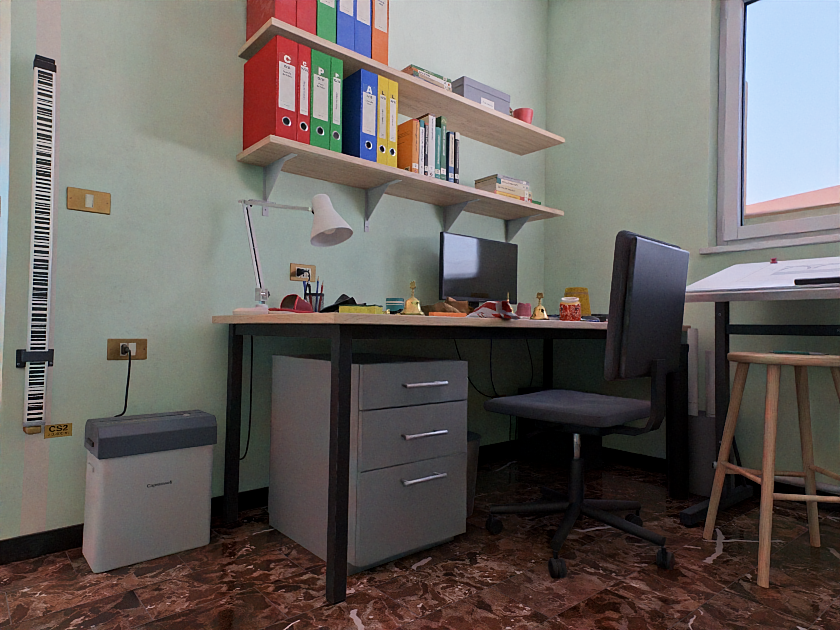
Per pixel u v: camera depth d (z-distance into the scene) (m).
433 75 2.402
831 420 2.228
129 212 1.839
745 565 1.669
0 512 1.617
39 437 1.676
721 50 2.682
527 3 3.241
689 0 2.714
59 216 1.714
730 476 2.186
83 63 1.764
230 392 1.935
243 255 2.091
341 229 1.886
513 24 3.156
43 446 1.682
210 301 2.008
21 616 1.332
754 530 1.965
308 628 1.273
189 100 1.971
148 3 1.891
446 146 2.452
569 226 3.193
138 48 1.868
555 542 1.570
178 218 1.940
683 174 2.701
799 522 2.065
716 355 2.198
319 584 1.486
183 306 1.946
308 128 1.950
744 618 1.363
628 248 1.526
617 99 2.986
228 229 2.055
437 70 2.764
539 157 3.306
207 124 2.011
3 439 1.622
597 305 3.037
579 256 3.135
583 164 3.135
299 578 1.520
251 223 2.035
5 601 1.404
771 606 1.427
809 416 1.787
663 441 2.736
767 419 1.595
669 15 2.787
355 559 1.511
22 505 1.650
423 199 2.627
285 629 1.268
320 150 1.974
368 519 1.517
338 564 1.384
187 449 1.702
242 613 1.337
